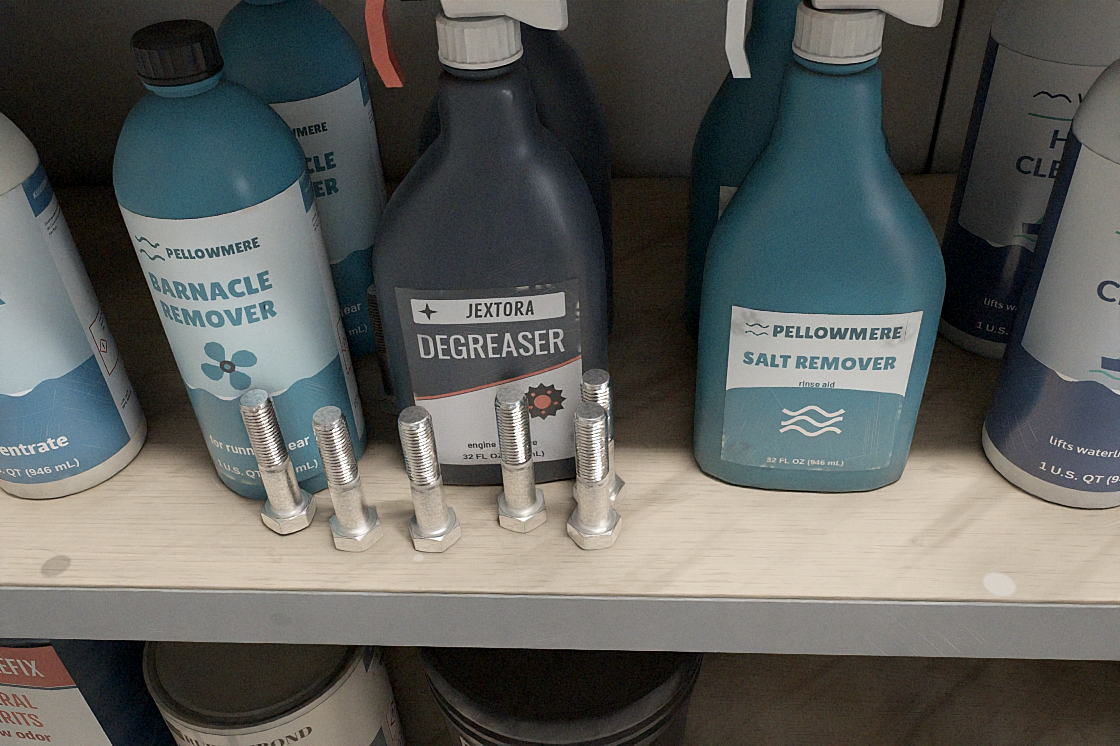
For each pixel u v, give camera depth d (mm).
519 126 410
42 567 489
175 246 420
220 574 480
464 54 391
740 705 888
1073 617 449
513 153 413
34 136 811
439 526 480
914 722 867
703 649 480
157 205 409
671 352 606
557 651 664
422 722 889
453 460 507
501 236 427
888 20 713
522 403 450
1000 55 500
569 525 483
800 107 395
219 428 488
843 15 371
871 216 413
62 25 751
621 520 487
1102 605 444
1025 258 540
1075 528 478
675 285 666
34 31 755
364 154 551
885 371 452
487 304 445
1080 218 414
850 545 476
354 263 576
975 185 541
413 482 462
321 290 470
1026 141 505
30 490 521
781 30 491
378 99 774
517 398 450
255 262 431
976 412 549
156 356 628
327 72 512
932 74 736
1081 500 483
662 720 671
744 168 527
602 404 461
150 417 579
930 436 535
